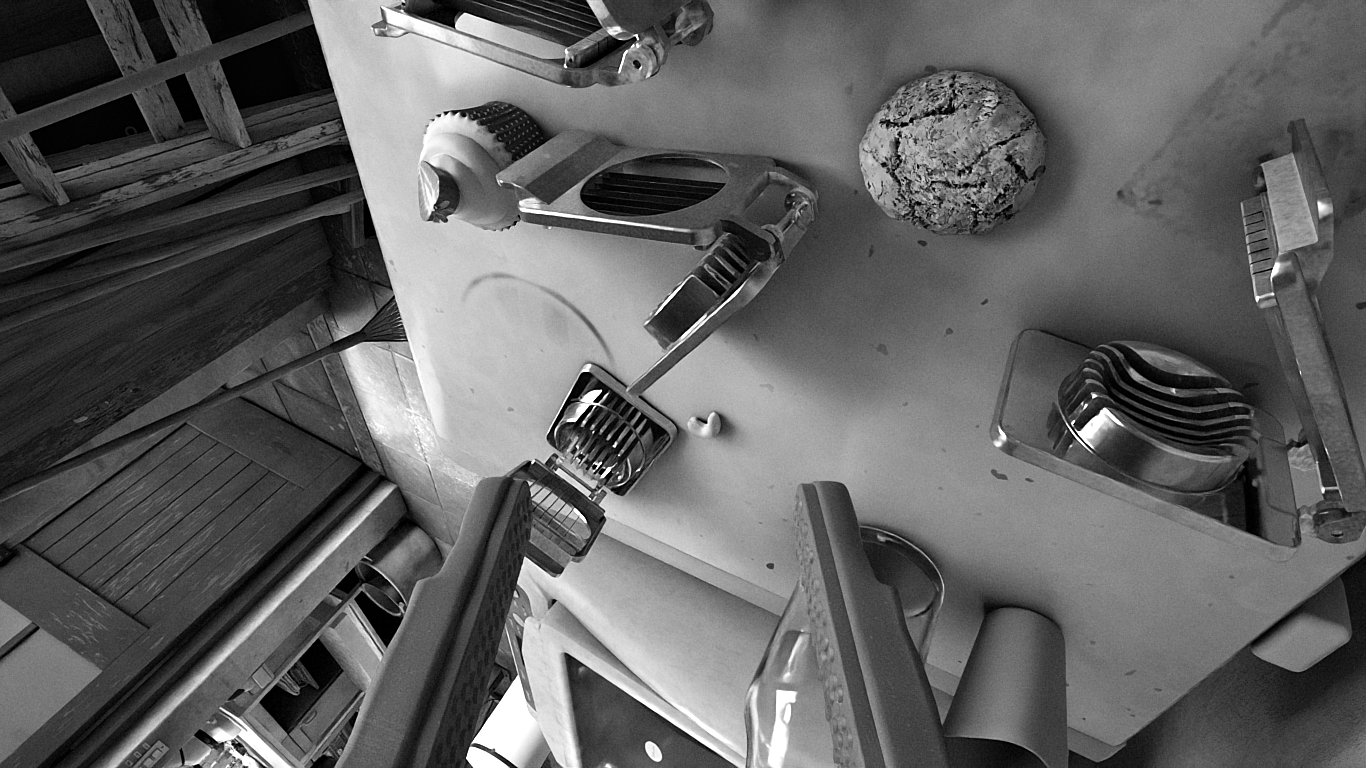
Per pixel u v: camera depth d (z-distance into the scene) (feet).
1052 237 1.040
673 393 1.636
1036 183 0.983
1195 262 0.975
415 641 0.413
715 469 1.740
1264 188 0.877
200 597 8.649
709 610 2.338
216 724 11.535
